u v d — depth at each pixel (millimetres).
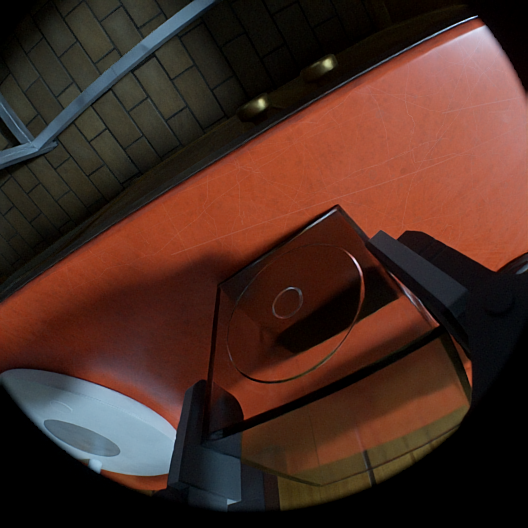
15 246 1145
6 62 820
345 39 852
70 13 779
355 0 800
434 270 52
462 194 123
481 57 96
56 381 158
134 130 958
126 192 654
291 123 108
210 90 912
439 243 61
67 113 793
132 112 931
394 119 108
